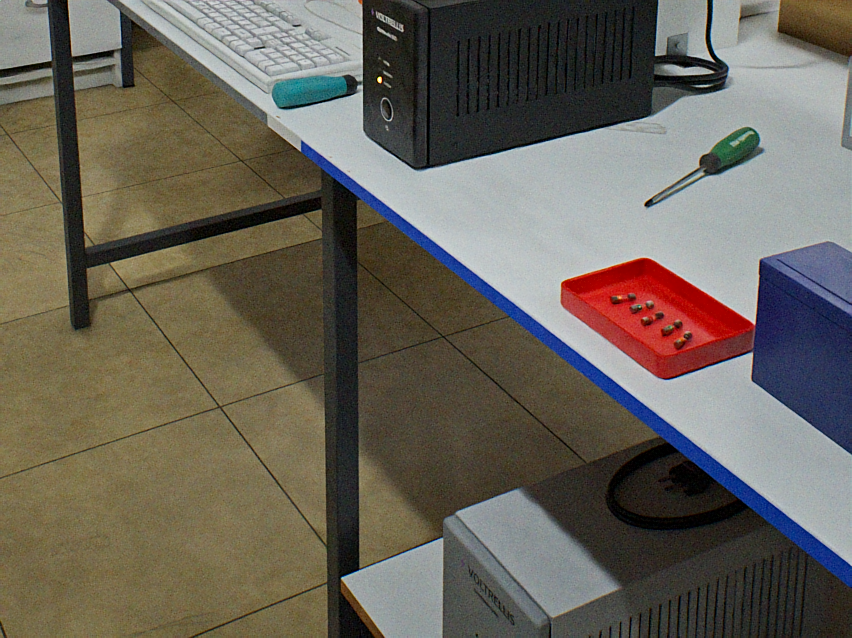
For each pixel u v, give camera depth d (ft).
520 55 4.285
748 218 3.902
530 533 4.296
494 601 4.142
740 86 4.898
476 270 3.624
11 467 7.067
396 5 4.149
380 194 4.073
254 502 6.761
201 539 6.517
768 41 5.364
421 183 4.143
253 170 10.501
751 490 2.782
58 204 9.989
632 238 3.789
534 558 4.191
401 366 7.879
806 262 3.018
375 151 4.379
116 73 12.233
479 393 7.616
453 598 4.380
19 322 8.420
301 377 7.786
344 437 5.036
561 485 4.515
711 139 4.444
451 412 7.448
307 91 4.731
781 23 5.453
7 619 6.066
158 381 7.774
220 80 5.071
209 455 7.121
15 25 11.598
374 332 8.233
